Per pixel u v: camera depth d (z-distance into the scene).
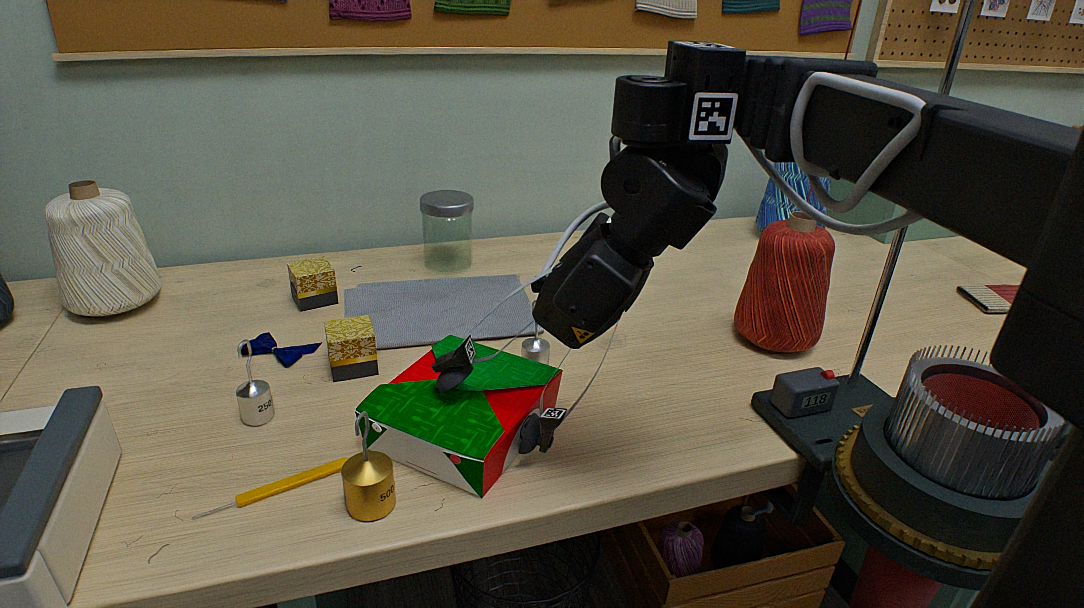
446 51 0.930
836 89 0.319
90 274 0.748
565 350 0.770
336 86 0.920
